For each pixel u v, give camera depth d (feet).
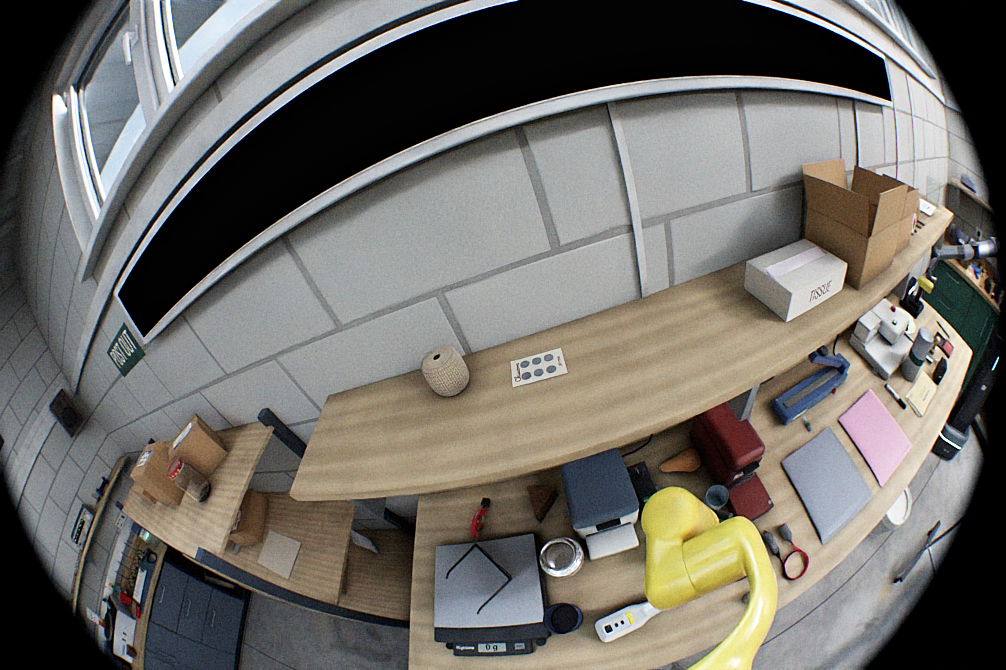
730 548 0.604
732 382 1.143
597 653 1.285
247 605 3.887
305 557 2.381
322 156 1.192
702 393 1.180
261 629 3.353
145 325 1.574
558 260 1.753
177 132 1.046
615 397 1.372
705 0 0.741
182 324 1.810
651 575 0.746
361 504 1.686
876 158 1.115
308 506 3.007
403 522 3.597
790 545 1.216
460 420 1.603
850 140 1.120
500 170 1.468
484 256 1.720
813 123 1.144
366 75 1.015
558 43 0.982
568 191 1.537
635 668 1.059
